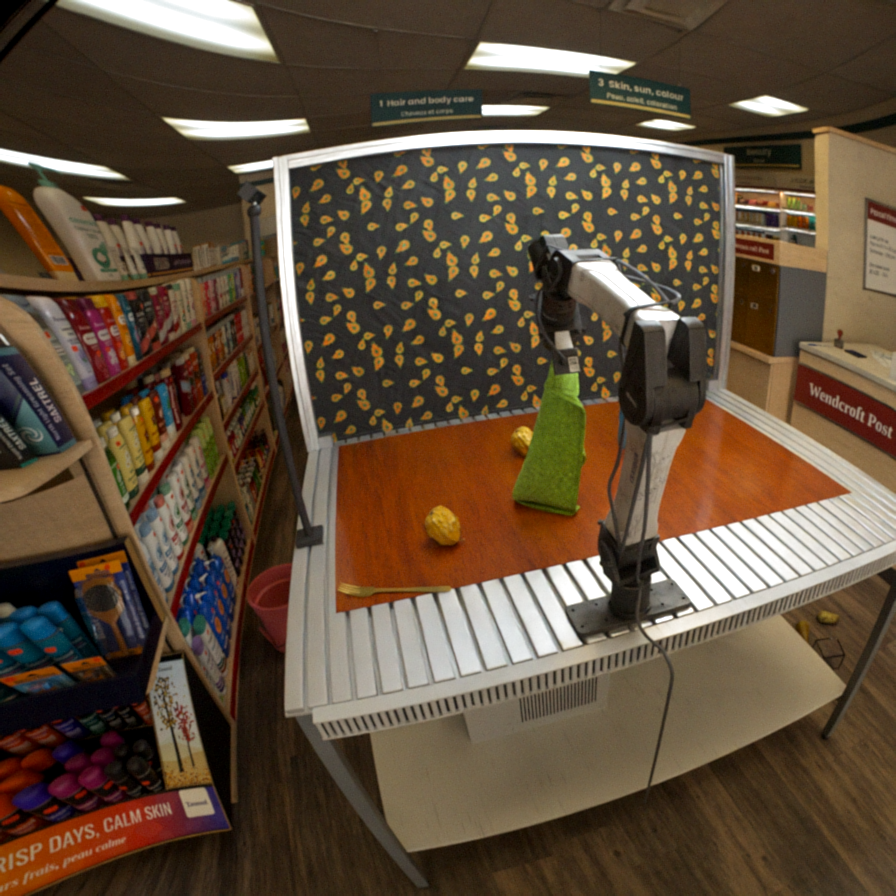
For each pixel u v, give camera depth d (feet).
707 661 5.259
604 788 4.056
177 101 9.265
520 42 7.815
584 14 6.758
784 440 4.760
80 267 3.954
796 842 3.989
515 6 6.508
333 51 7.602
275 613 5.858
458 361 4.948
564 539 3.408
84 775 3.182
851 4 6.490
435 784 4.070
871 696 5.460
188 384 5.505
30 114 10.385
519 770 4.226
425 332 4.689
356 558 3.251
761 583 2.987
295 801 4.428
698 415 5.251
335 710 2.240
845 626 6.575
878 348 8.404
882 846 3.688
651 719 4.669
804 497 3.831
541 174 4.222
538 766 4.262
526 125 16.734
